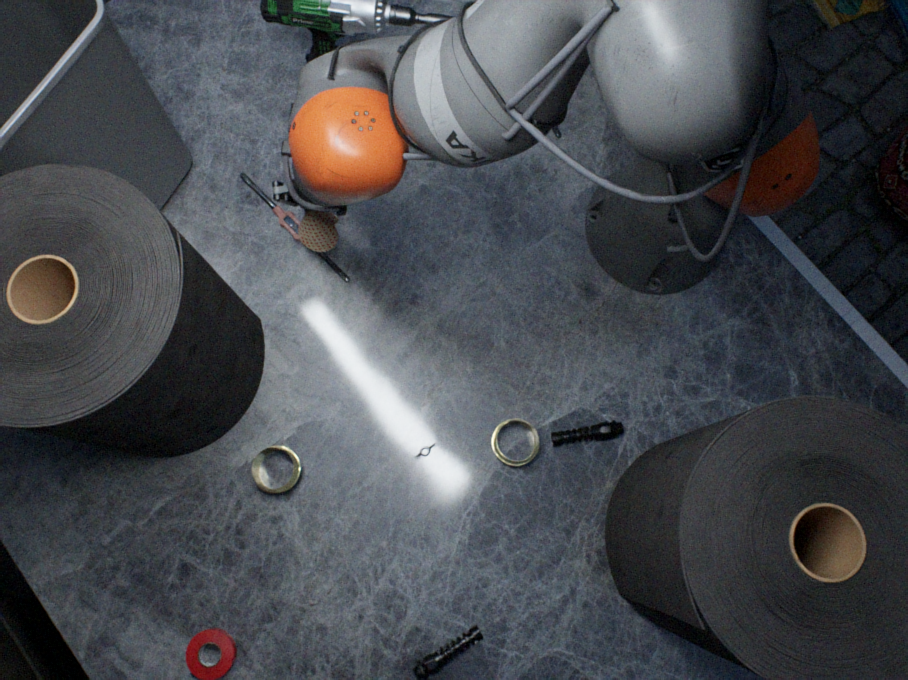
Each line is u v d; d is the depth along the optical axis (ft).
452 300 4.165
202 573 3.819
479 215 4.282
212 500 3.904
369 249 4.230
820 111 7.318
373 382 4.055
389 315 4.142
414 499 3.914
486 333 4.123
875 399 4.055
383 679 3.710
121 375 2.734
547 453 3.975
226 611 3.778
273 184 3.362
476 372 4.072
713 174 2.778
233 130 4.394
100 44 3.151
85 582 3.804
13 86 3.689
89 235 2.861
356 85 2.616
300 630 3.760
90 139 3.411
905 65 7.473
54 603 3.778
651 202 2.107
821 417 2.720
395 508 3.903
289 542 3.859
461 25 2.097
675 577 2.698
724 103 1.732
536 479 3.943
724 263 4.228
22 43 3.593
